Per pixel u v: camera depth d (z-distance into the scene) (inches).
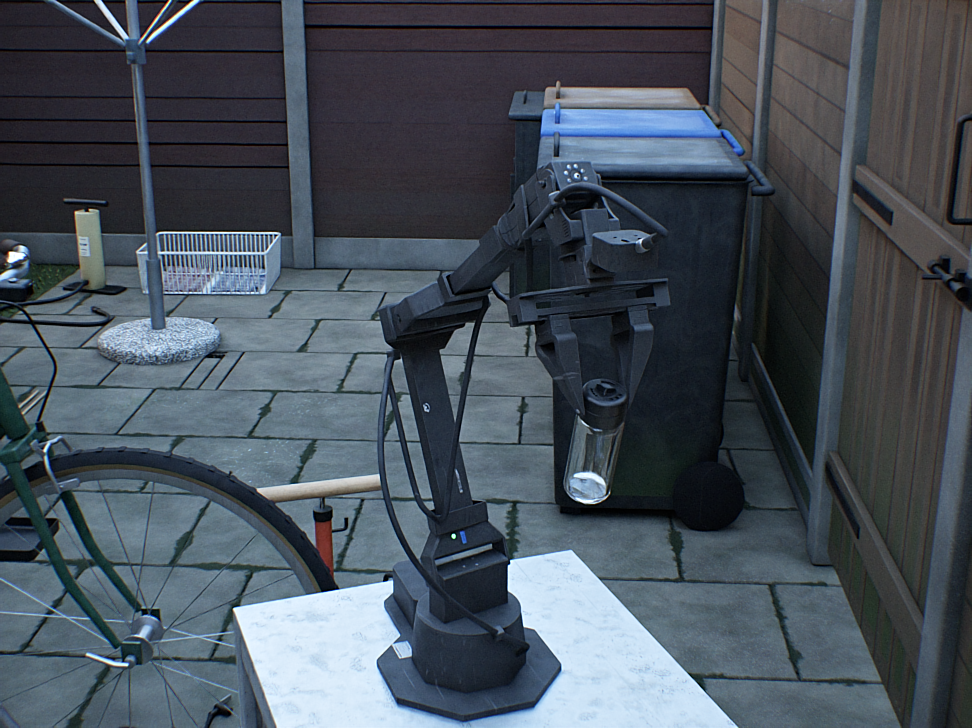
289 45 236.20
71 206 250.02
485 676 57.94
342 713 57.05
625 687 58.97
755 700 111.30
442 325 56.51
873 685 113.44
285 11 234.28
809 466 143.83
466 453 163.25
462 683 57.77
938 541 90.79
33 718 108.90
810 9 147.81
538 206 47.60
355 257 249.38
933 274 88.90
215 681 114.18
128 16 187.93
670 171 130.04
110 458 79.21
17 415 78.93
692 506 141.07
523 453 163.20
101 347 199.61
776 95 169.84
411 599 62.70
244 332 211.54
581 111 168.59
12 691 112.73
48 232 252.02
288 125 240.98
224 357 199.34
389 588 67.76
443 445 58.59
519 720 56.54
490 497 150.70
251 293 232.69
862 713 109.43
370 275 245.69
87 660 117.49
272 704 57.71
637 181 130.46
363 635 63.30
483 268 52.05
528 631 62.96
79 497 150.74
